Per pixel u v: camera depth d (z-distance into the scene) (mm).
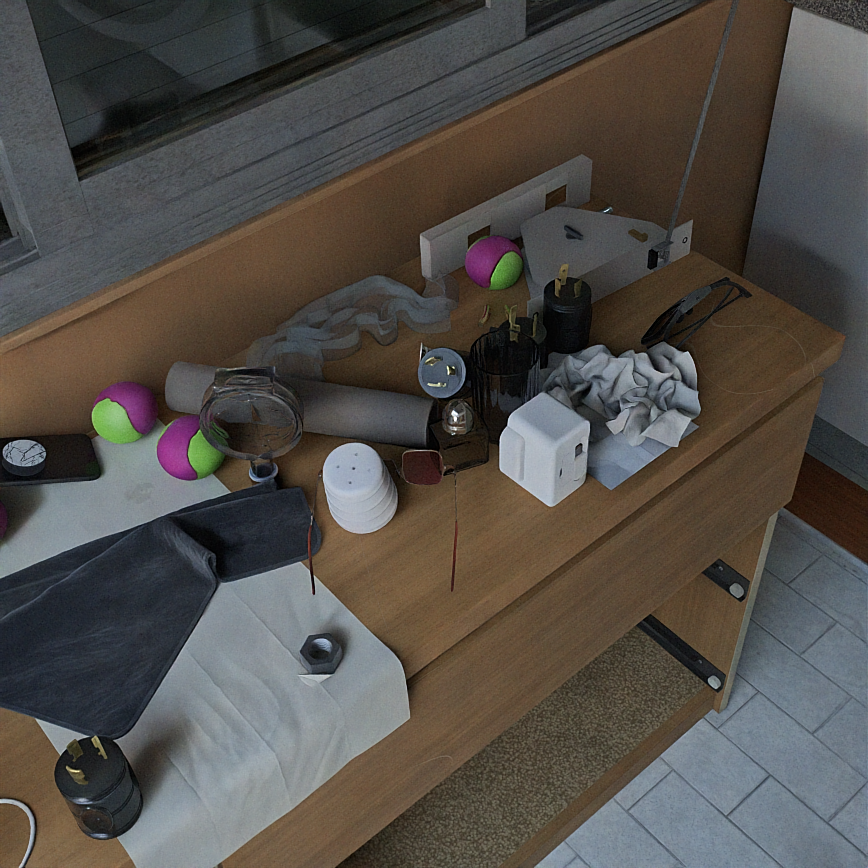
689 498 1187
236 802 892
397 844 1591
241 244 1207
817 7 1573
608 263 1259
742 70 1653
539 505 1073
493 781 1652
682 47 1530
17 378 1111
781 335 1230
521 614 1070
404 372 1212
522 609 1066
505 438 1044
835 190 1736
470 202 1413
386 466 1116
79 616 993
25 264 1067
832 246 1793
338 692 935
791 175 1787
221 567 1024
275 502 1068
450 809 1625
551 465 1026
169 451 1074
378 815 1099
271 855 998
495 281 1269
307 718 919
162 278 1162
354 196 1278
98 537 1065
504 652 1090
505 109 1349
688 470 1140
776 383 1178
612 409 1146
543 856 1608
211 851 905
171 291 1178
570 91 1426
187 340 1229
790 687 1795
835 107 1665
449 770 1154
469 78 1292
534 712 1729
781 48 1690
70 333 1123
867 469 2112
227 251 1199
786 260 1880
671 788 1683
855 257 1769
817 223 1794
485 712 1136
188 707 934
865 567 1941
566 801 1626
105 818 833
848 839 1619
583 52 1393
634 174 1614
